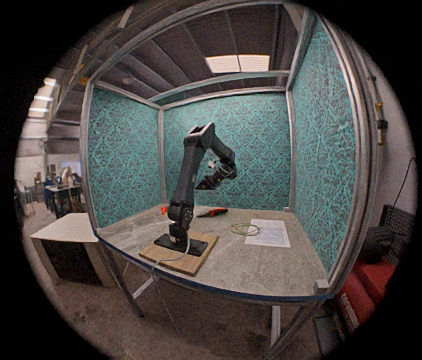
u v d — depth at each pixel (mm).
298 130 585
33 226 1235
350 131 189
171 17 183
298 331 229
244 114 729
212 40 2580
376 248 339
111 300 659
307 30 180
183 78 4936
